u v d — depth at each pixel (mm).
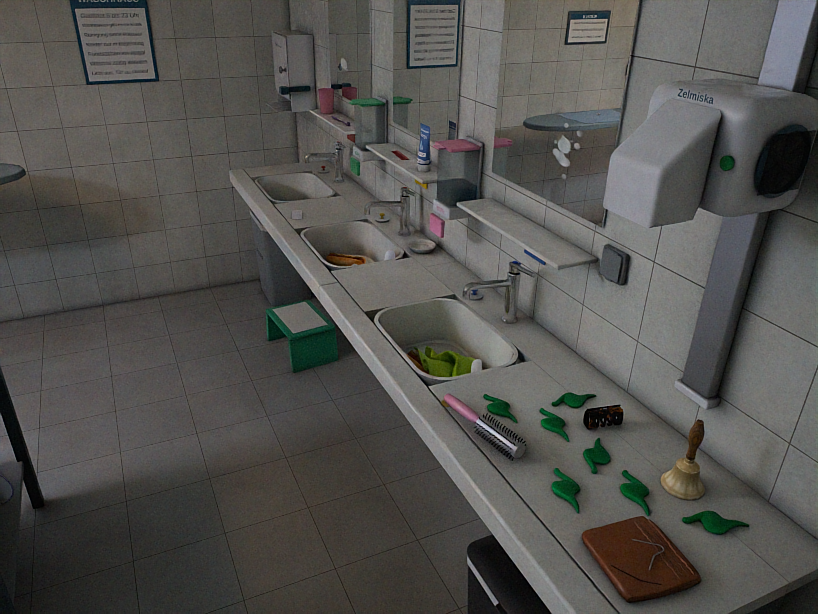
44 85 3195
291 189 3187
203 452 2670
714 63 1204
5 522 2035
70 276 3635
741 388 1283
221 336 3489
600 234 1575
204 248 3884
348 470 2590
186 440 2734
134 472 2560
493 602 1489
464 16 1945
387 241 2444
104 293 3753
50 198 3423
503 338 1807
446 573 2162
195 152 3626
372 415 2905
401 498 2460
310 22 3228
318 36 3159
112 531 2296
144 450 2675
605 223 1552
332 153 2987
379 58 2558
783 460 1227
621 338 1576
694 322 1361
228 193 3802
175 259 3840
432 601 2067
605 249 1540
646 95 1365
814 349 1129
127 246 3693
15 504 2102
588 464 1357
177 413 2895
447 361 1879
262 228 3552
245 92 3599
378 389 3082
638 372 1544
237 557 2206
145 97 3403
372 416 2899
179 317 3664
